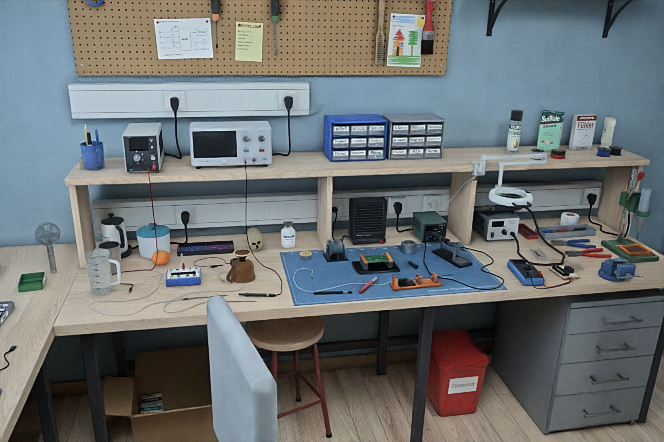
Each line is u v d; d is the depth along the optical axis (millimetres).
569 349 2421
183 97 2354
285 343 2282
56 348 2692
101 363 2762
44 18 2220
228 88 2385
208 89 2371
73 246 2501
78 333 1936
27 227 2477
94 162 2245
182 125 2455
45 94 2312
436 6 2465
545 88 2714
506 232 2629
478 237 2697
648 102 2843
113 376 2797
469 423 2655
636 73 2777
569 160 2559
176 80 2388
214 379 1579
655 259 2485
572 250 2542
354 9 2405
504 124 2737
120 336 2623
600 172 2928
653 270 2408
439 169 2422
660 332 2513
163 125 2440
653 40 2735
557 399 2505
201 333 2809
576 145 2728
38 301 2057
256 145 2310
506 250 2565
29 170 2399
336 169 2345
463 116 2683
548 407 2545
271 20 2357
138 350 2775
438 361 2599
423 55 2526
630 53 2735
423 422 2432
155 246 2378
